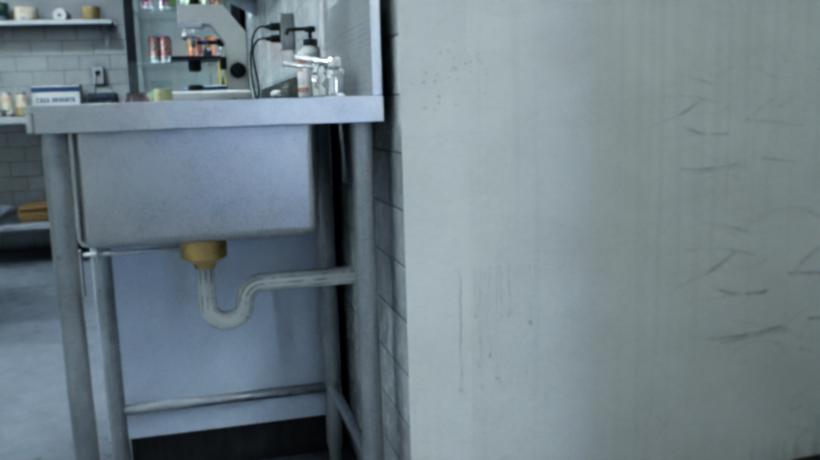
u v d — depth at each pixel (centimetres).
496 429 144.9
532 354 144.5
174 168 131.2
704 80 145.7
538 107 137.5
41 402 239.1
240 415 192.9
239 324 158.4
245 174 134.5
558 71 137.5
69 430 217.1
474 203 137.0
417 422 140.3
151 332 184.1
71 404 129.5
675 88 144.3
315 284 161.2
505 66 134.8
